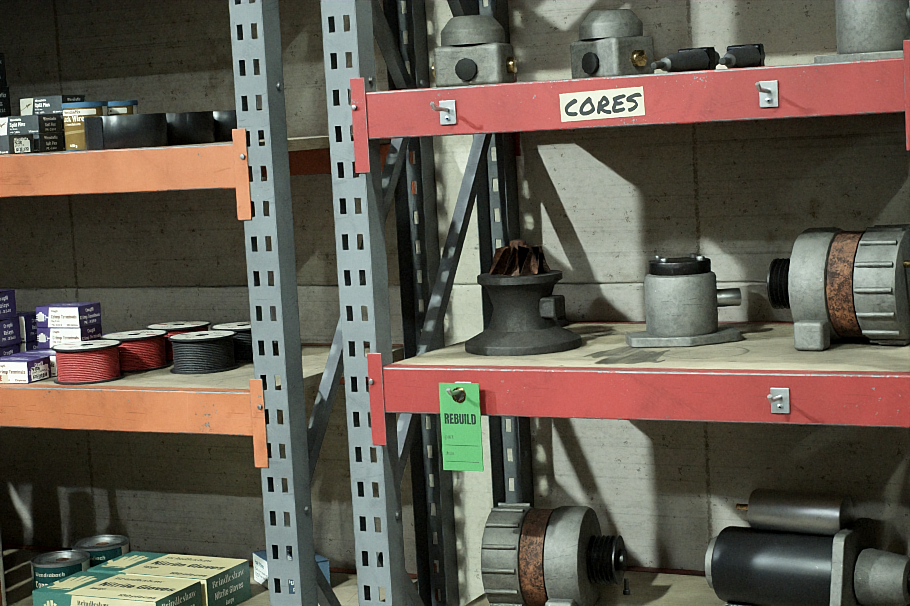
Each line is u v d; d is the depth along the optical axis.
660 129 2.758
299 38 3.029
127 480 3.306
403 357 2.961
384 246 2.476
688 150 2.742
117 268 3.260
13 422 2.762
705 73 2.197
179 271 3.198
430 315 2.666
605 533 2.881
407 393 2.440
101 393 2.678
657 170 2.769
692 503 2.807
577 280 2.851
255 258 2.526
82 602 2.779
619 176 2.798
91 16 3.219
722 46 2.698
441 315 2.670
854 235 2.383
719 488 2.784
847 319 2.366
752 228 2.711
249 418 2.563
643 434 2.831
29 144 2.788
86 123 2.674
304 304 3.087
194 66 3.132
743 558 2.536
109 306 3.277
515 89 2.314
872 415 2.154
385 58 2.863
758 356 2.356
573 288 2.855
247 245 2.529
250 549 3.199
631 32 2.527
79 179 2.649
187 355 2.787
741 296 2.525
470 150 2.806
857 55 2.363
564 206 2.846
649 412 2.283
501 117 2.328
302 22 3.023
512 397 2.369
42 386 2.738
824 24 2.625
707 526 2.800
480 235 2.874
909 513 2.653
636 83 2.239
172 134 2.770
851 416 2.165
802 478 2.721
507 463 2.943
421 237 2.966
